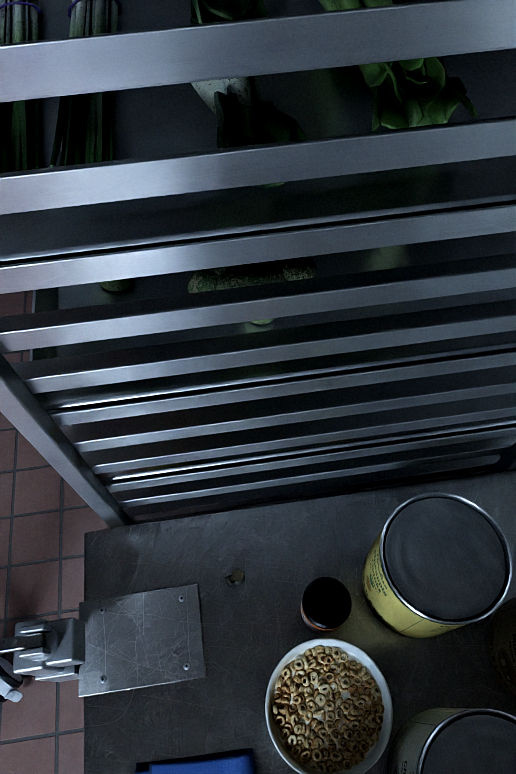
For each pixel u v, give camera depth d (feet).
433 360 2.187
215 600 2.810
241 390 2.041
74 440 2.328
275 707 2.439
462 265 1.765
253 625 2.754
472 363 2.112
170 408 2.084
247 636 2.732
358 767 2.343
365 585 2.734
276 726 2.427
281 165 1.207
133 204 1.560
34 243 1.501
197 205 1.554
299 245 1.428
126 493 2.997
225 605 2.798
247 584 2.842
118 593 2.832
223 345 1.939
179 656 2.683
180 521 2.994
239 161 1.183
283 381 2.155
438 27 0.997
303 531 2.959
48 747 5.038
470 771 1.995
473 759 2.011
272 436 2.593
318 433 2.497
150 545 2.939
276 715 2.438
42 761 4.990
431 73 1.530
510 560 2.306
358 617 2.763
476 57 1.833
